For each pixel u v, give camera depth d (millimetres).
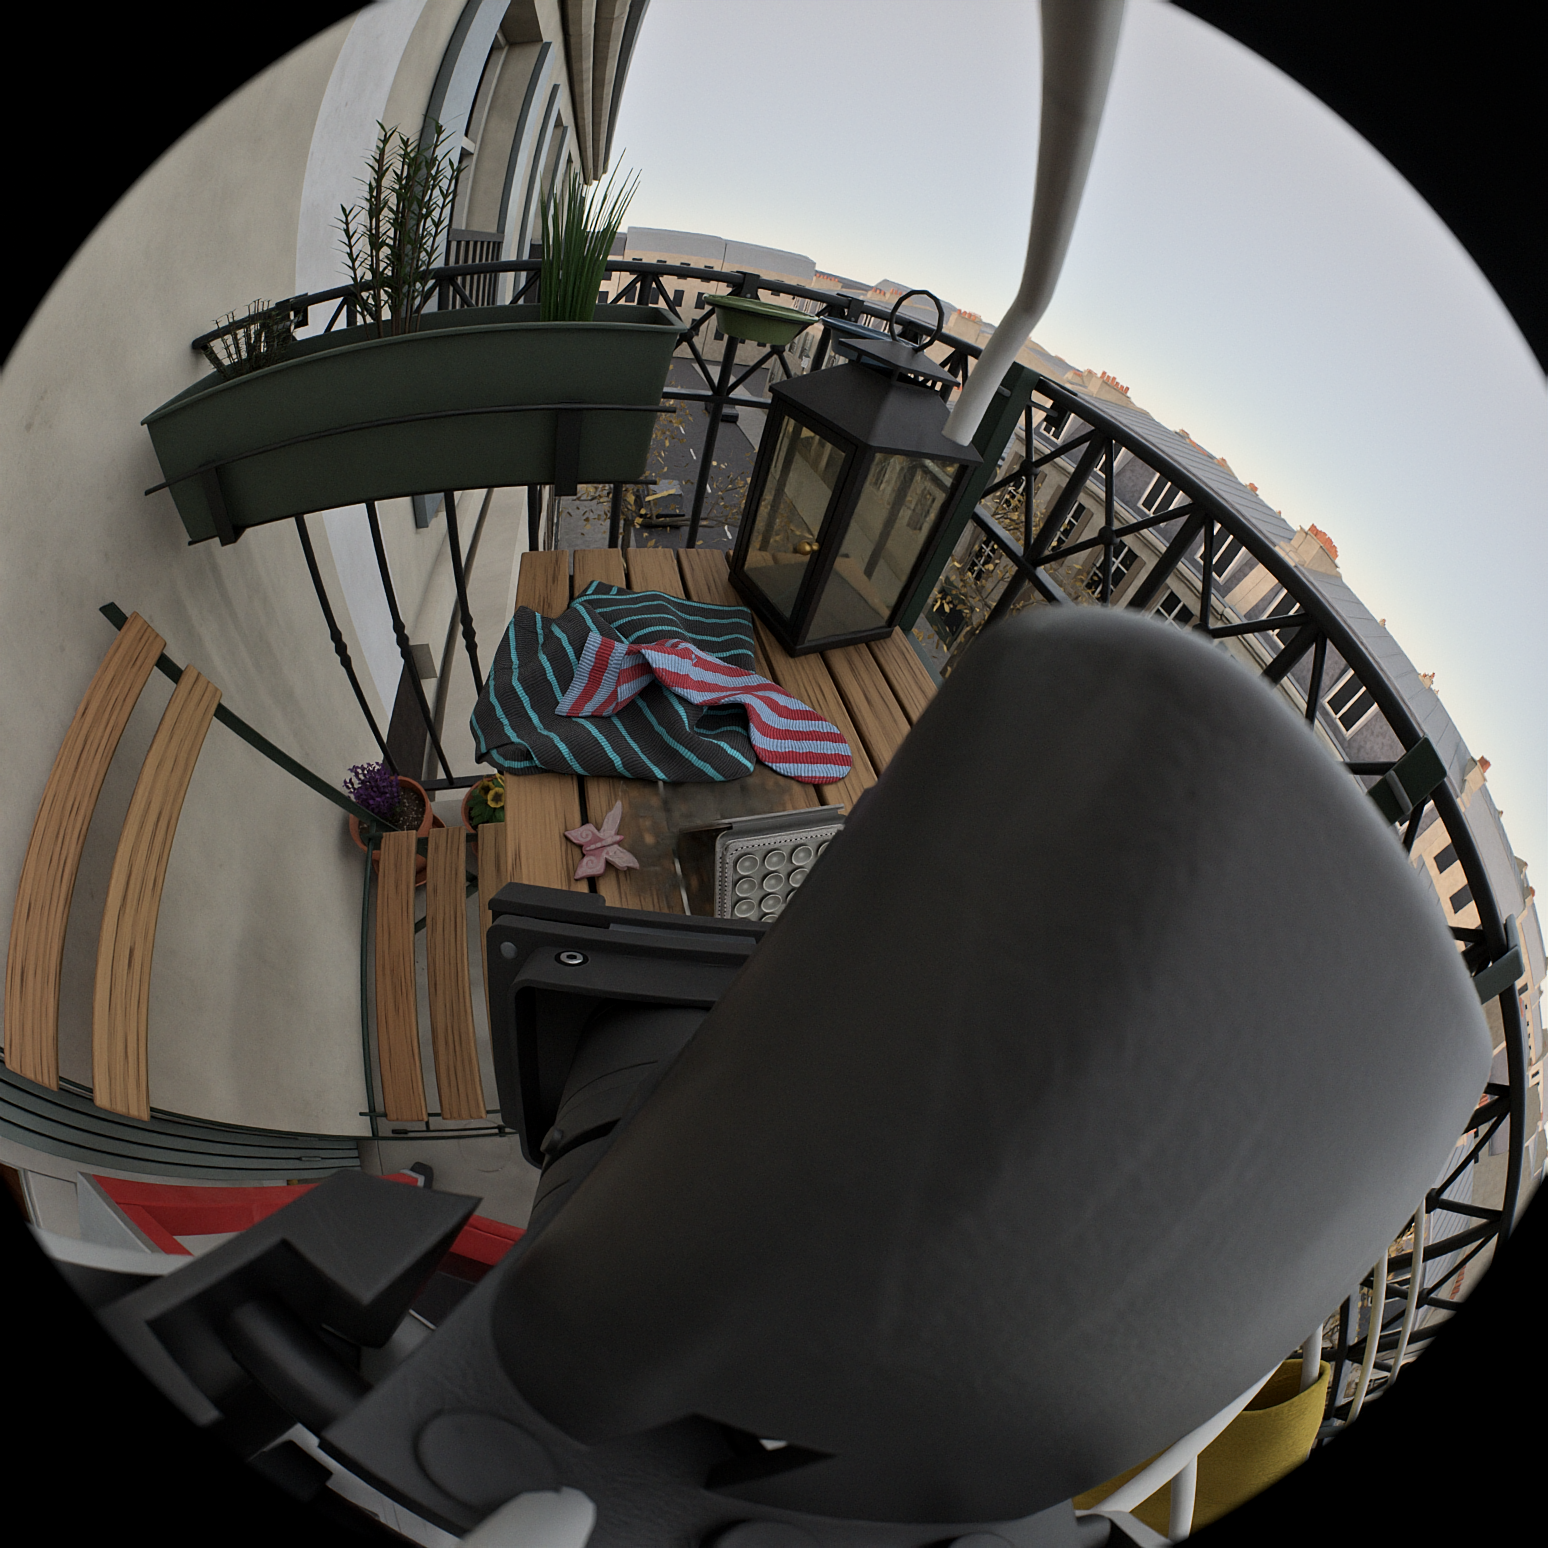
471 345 268
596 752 314
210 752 397
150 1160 143
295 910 574
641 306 389
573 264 274
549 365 307
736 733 352
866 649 468
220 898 389
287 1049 454
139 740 262
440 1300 317
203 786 380
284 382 212
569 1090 91
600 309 379
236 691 456
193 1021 282
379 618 1019
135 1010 152
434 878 520
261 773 521
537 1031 122
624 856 287
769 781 355
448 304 334
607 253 291
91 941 160
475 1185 628
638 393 352
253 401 207
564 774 319
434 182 177
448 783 952
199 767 373
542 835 293
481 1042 784
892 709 428
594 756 314
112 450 133
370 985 770
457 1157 648
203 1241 206
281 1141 380
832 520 339
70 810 134
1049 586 405
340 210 297
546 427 353
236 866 436
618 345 311
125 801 237
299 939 569
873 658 472
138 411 147
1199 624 279
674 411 360
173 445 182
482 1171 647
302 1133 259
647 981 113
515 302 362
